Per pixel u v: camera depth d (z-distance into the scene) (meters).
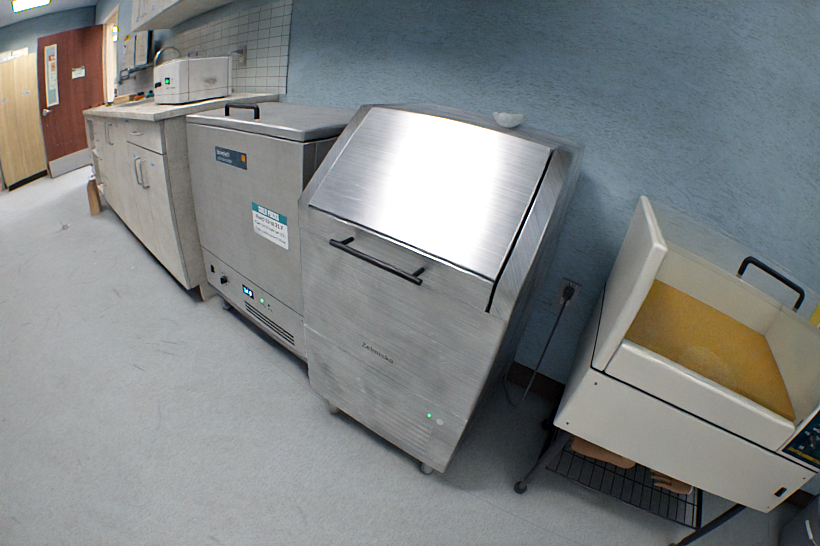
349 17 1.050
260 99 1.332
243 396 1.125
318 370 0.983
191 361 1.204
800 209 0.497
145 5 1.251
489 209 0.571
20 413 0.712
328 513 0.830
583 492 0.924
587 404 0.639
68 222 2.023
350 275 0.724
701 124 0.622
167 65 1.067
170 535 0.643
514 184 0.570
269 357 1.303
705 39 0.504
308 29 1.164
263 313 1.191
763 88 0.453
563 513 0.863
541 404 1.254
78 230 1.930
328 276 0.768
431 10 0.895
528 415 1.206
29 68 2.123
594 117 0.800
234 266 1.182
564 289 1.058
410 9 0.927
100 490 0.660
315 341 0.920
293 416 1.097
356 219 0.648
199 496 0.777
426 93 1.049
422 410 0.786
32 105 2.461
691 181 0.705
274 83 1.384
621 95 0.727
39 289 1.310
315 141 0.774
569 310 1.086
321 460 0.976
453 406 0.719
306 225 0.739
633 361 0.545
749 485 0.432
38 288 1.314
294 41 1.227
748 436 0.421
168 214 1.221
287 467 0.933
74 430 0.783
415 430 0.834
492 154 0.601
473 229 0.569
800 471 0.329
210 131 0.943
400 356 0.744
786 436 0.355
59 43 2.162
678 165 0.712
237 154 0.902
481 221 0.569
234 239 1.102
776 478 0.378
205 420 1.005
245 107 0.858
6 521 0.365
